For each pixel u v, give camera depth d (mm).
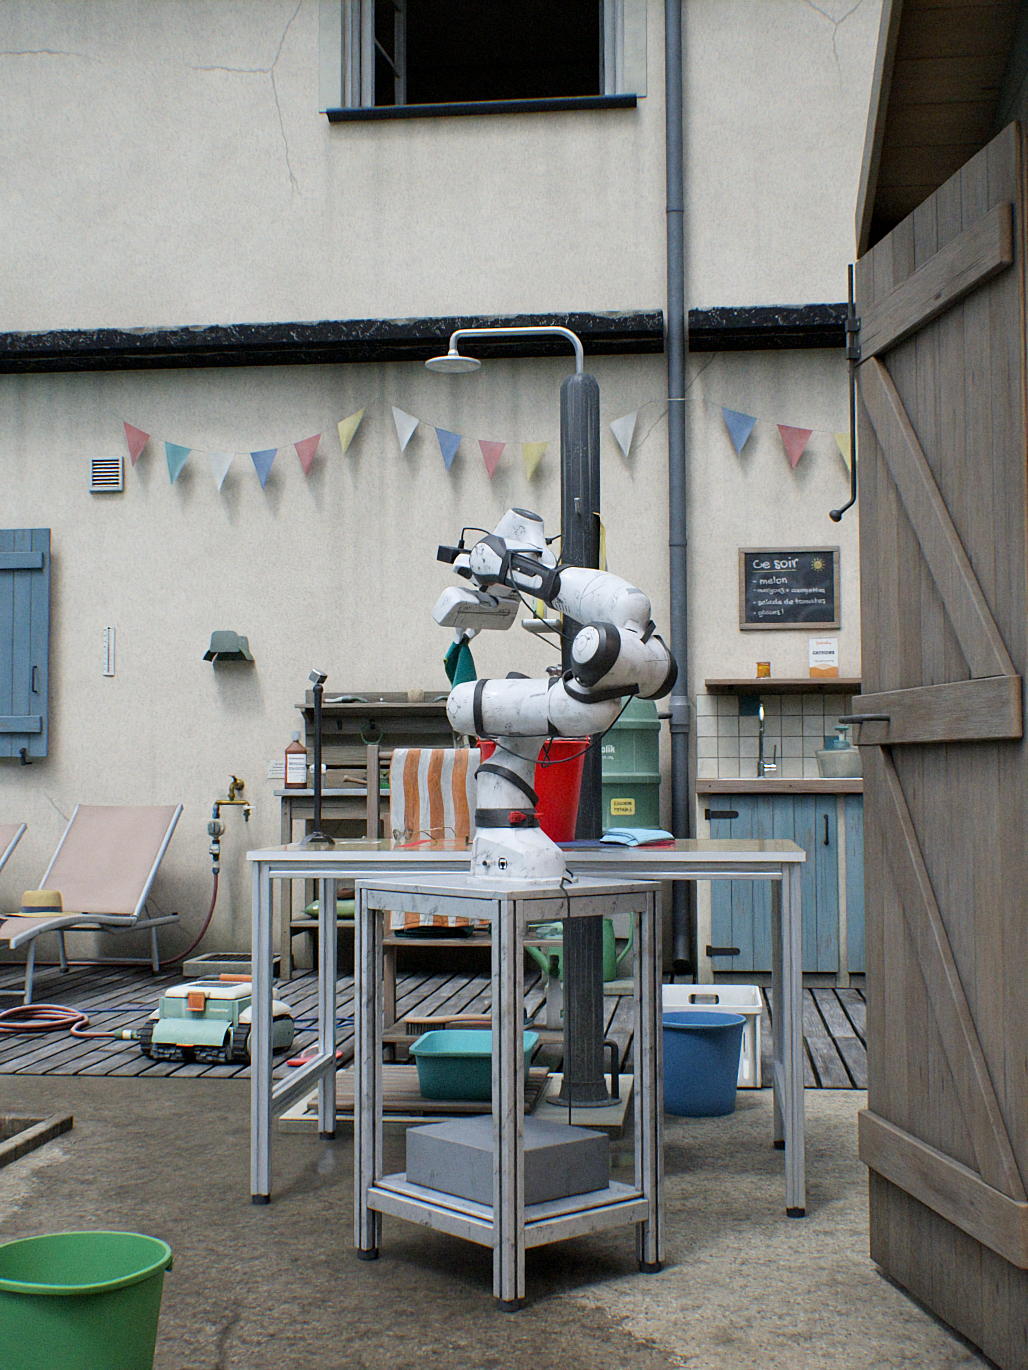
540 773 4101
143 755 8435
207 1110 4804
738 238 8237
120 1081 5262
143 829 8140
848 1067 5438
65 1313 2317
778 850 3726
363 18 8749
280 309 8482
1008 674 2589
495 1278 3017
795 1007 3655
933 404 2933
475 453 8327
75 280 8614
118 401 8552
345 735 8323
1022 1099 2567
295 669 8370
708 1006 5096
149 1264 2527
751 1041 5084
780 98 8251
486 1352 2788
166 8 8639
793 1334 2872
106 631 8484
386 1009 5578
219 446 8478
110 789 8445
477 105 8358
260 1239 3470
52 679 8511
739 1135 4449
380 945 3368
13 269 8655
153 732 8435
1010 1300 2607
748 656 8119
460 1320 2952
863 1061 5539
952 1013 2787
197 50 8607
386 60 9072
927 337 2962
